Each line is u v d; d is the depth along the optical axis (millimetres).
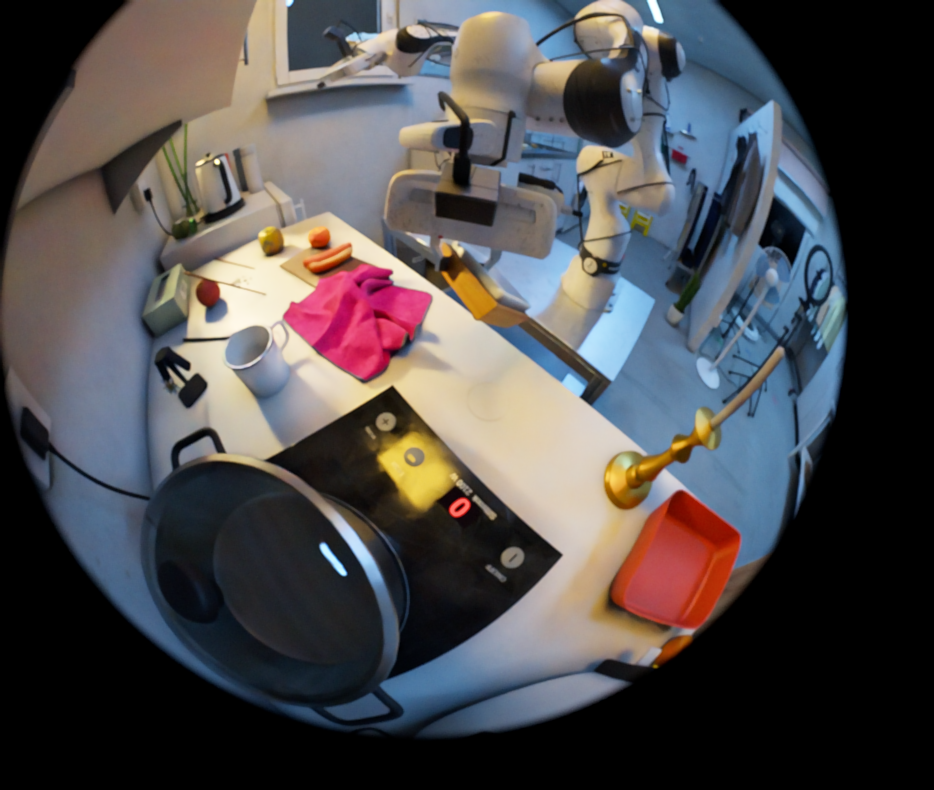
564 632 98
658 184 339
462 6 960
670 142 1790
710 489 539
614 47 129
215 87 237
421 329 457
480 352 418
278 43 672
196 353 403
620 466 242
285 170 1122
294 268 601
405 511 202
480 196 156
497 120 199
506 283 362
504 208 267
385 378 383
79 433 87
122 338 288
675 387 1066
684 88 1164
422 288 541
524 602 147
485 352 417
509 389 365
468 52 169
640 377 1161
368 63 451
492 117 198
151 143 300
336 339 431
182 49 74
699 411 145
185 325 460
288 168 1126
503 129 205
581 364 507
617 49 128
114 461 137
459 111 131
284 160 1088
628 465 238
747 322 724
